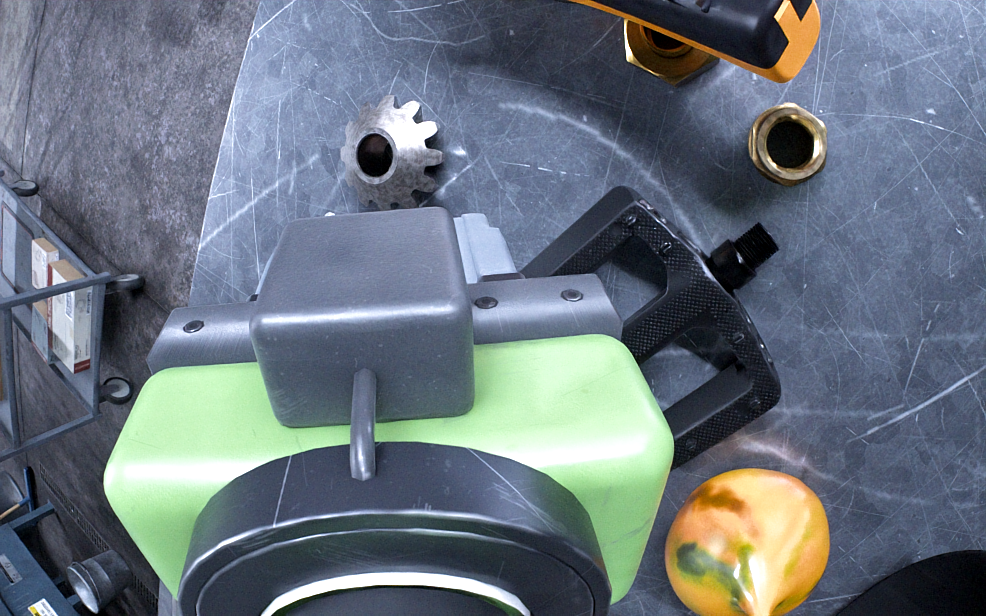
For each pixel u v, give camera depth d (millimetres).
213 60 1473
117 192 1806
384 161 295
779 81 152
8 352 1423
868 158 195
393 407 88
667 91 227
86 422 1845
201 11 1459
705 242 235
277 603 74
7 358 1428
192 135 1569
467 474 74
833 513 229
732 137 220
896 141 188
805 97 202
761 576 193
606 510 89
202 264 381
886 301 203
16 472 3086
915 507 209
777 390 212
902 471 210
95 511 2528
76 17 1759
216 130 1519
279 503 70
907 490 210
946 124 176
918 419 203
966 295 185
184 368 104
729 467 249
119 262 1882
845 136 197
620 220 228
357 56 291
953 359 192
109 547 2564
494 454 79
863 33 184
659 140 234
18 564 2434
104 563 2427
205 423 91
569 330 111
